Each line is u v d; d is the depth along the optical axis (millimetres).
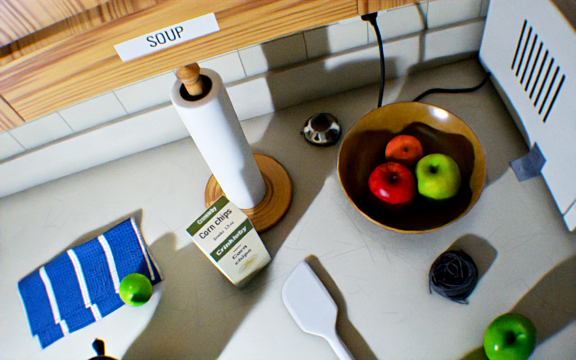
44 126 800
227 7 301
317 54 824
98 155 892
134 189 879
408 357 673
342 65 844
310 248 776
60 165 886
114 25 289
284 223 803
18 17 265
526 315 669
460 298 694
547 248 711
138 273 755
